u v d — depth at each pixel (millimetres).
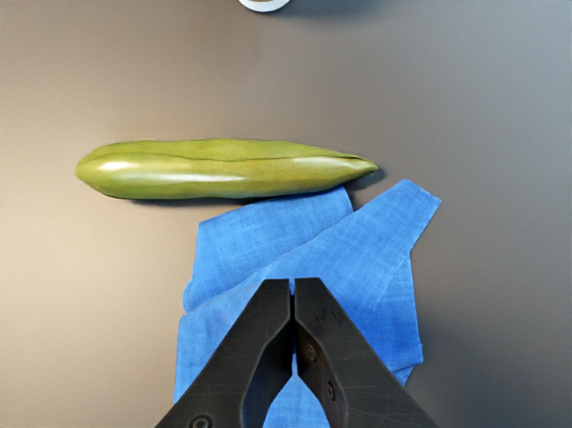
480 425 252
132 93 294
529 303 261
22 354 270
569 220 268
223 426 104
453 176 276
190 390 113
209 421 105
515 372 256
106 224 281
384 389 111
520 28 289
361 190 277
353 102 286
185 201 281
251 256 261
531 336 258
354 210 275
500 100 282
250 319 135
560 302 261
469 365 257
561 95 281
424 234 271
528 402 253
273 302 141
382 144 281
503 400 254
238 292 216
